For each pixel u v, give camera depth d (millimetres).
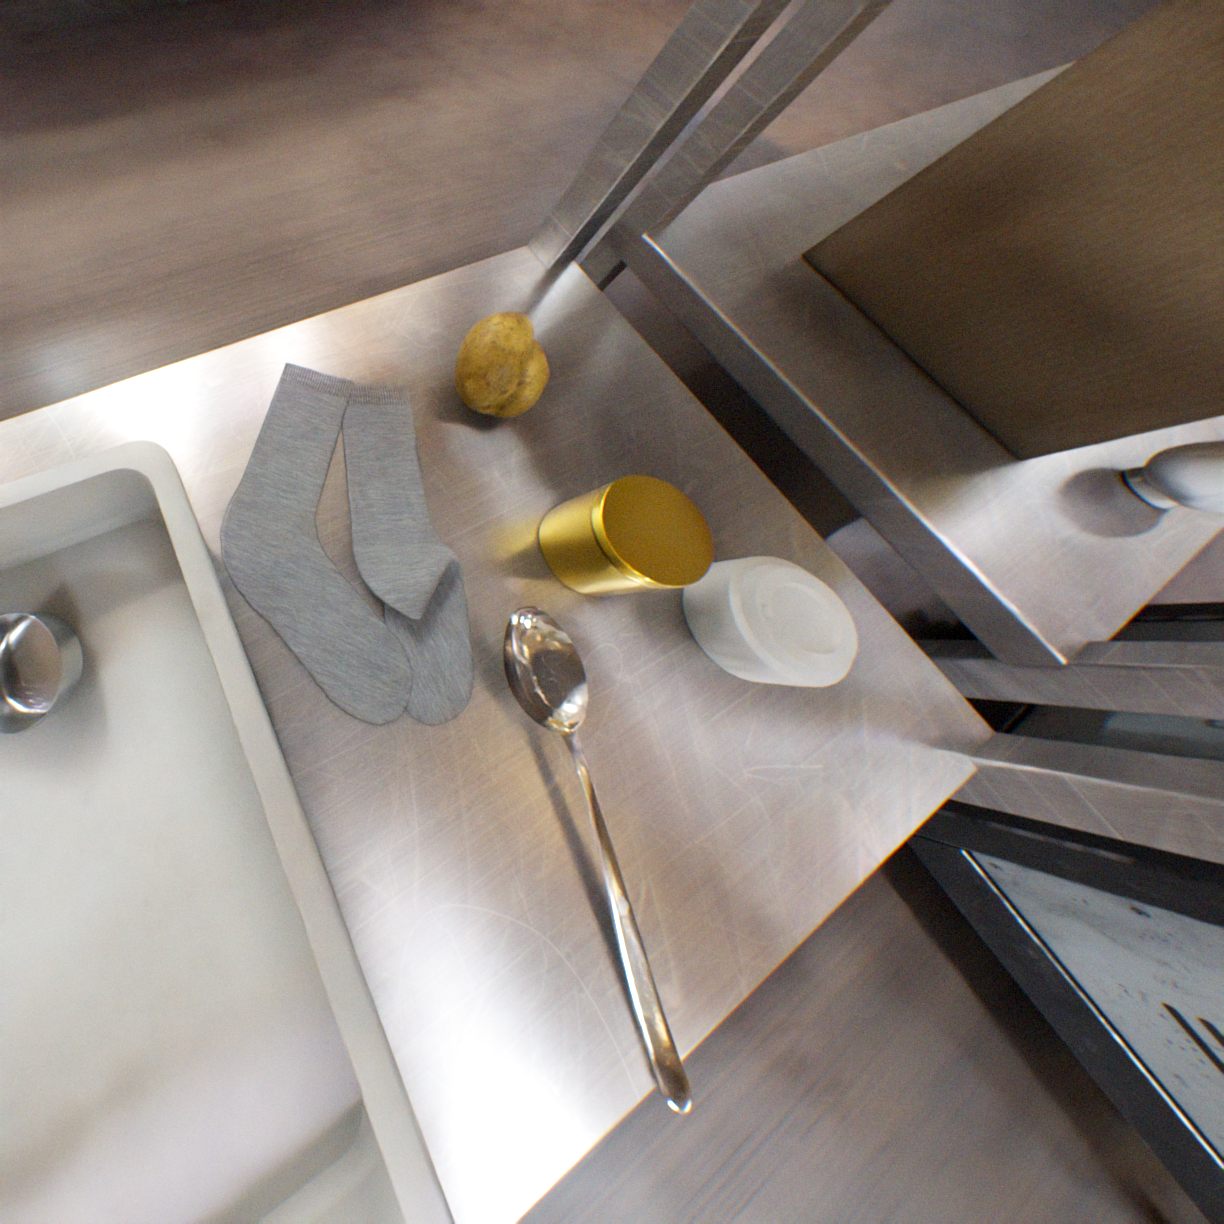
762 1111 369
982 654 331
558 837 234
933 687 280
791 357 376
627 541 237
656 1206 344
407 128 834
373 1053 144
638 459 326
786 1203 350
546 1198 341
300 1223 169
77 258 653
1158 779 213
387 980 207
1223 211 259
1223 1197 307
